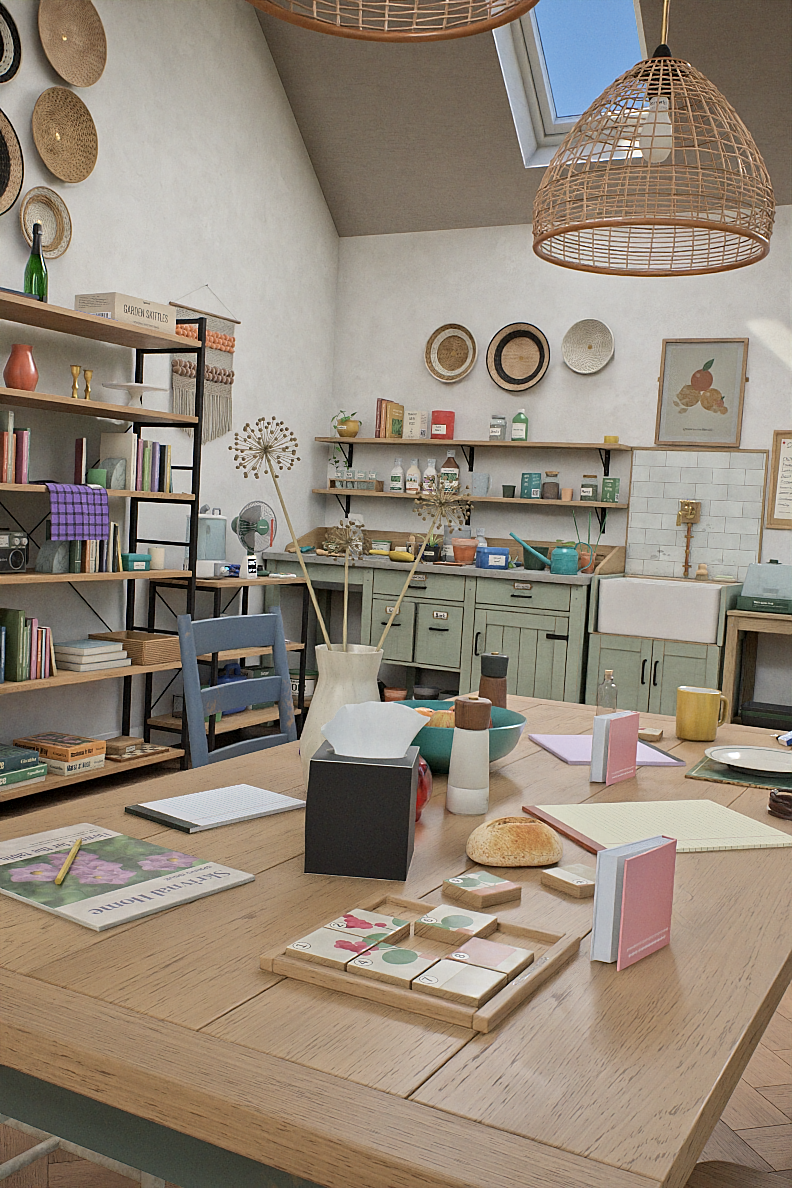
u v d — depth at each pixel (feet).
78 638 15.837
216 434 18.032
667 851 3.589
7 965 3.222
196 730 7.368
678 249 17.978
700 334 17.870
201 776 5.537
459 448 19.874
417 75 17.898
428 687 18.895
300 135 19.499
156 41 16.219
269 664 19.569
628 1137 2.498
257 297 18.808
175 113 16.692
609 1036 2.982
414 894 4.002
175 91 16.653
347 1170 2.422
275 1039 2.866
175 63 16.604
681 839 4.819
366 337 20.648
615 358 18.519
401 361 20.336
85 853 4.195
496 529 19.609
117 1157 3.050
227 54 17.619
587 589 17.209
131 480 14.957
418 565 18.049
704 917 3.929
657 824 5.039
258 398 19.063
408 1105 2.581
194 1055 2.759
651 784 5.891
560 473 19.032
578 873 4.190
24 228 14.260
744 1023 3.105
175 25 16.537
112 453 15.073
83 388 15.528
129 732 16.675
